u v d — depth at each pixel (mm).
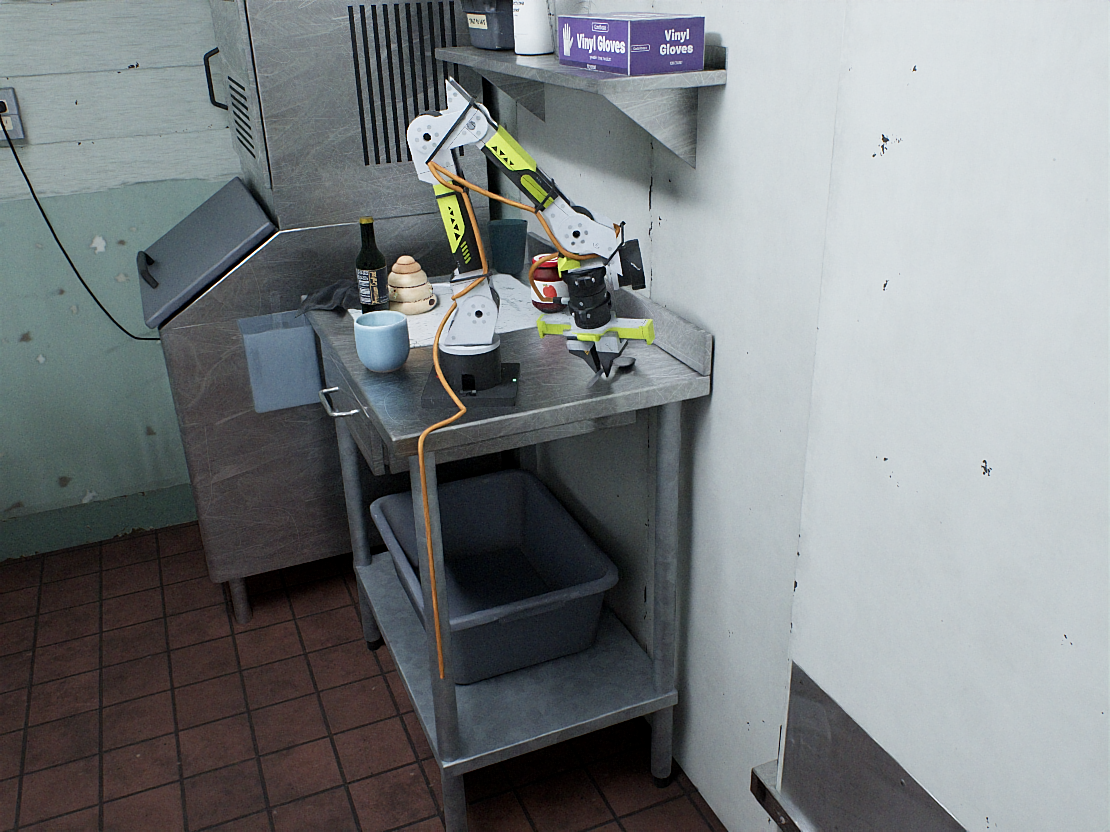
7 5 2293
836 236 1072
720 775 1818
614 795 1922
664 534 1687
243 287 2126
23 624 2497
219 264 2093
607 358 1518
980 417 927
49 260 2530
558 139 1959
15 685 2280
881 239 1007
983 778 1017
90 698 2230
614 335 1482
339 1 1986
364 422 1590
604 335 1489
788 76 1248
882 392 1050
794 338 1343
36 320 2572
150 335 2698
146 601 2573
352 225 2167
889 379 1036
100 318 2631
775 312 1373
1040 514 882
